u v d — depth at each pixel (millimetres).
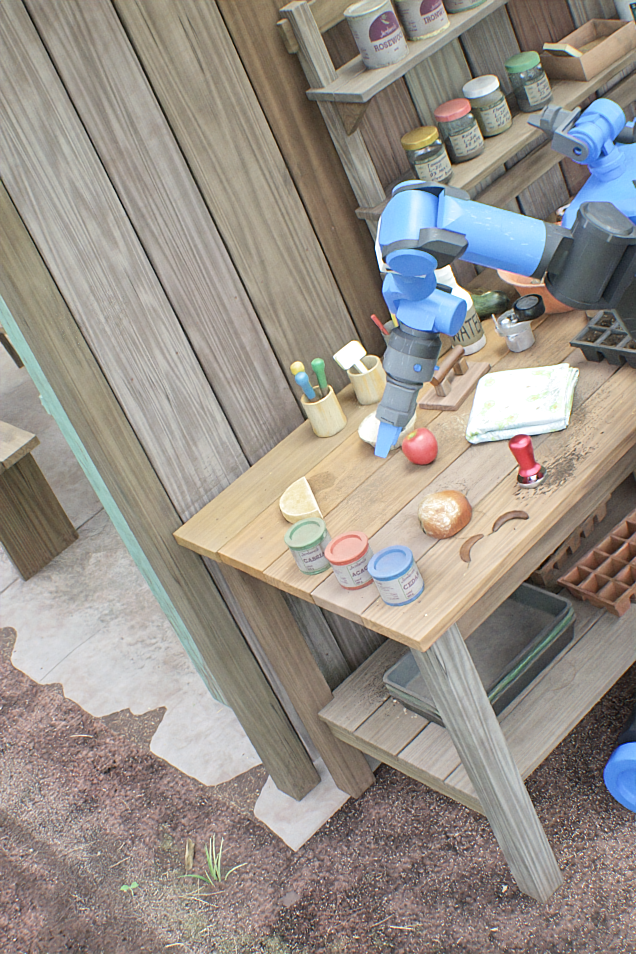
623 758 2983
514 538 2651
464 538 2707
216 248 3031
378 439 2536
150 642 4269
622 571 3214
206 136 2953
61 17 2693
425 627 2553
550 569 3359
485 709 2746
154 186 2906
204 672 3835
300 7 2941
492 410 2920
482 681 3133
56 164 2761
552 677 3123
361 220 3252
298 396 3254
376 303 3333
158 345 2998
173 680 4089
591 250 2238
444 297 2464
